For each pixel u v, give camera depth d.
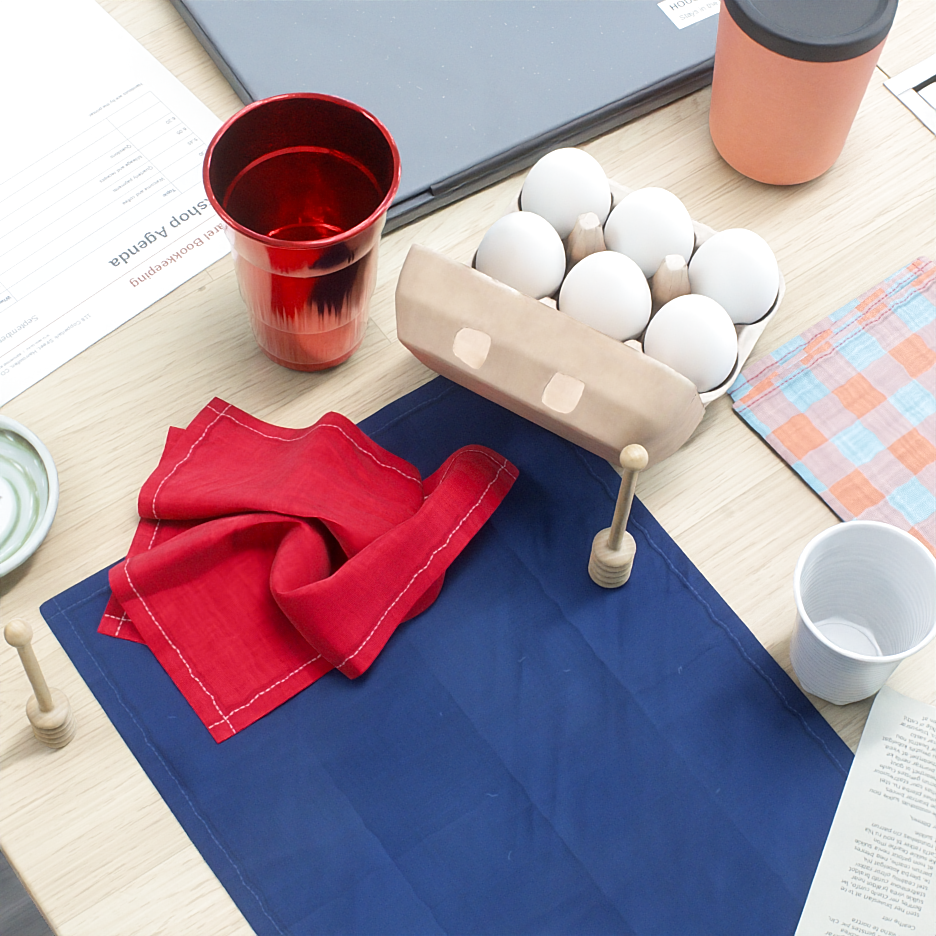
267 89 1.086
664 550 0.976
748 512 0.989
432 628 0.951
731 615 0.959
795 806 0.910
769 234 1.076
